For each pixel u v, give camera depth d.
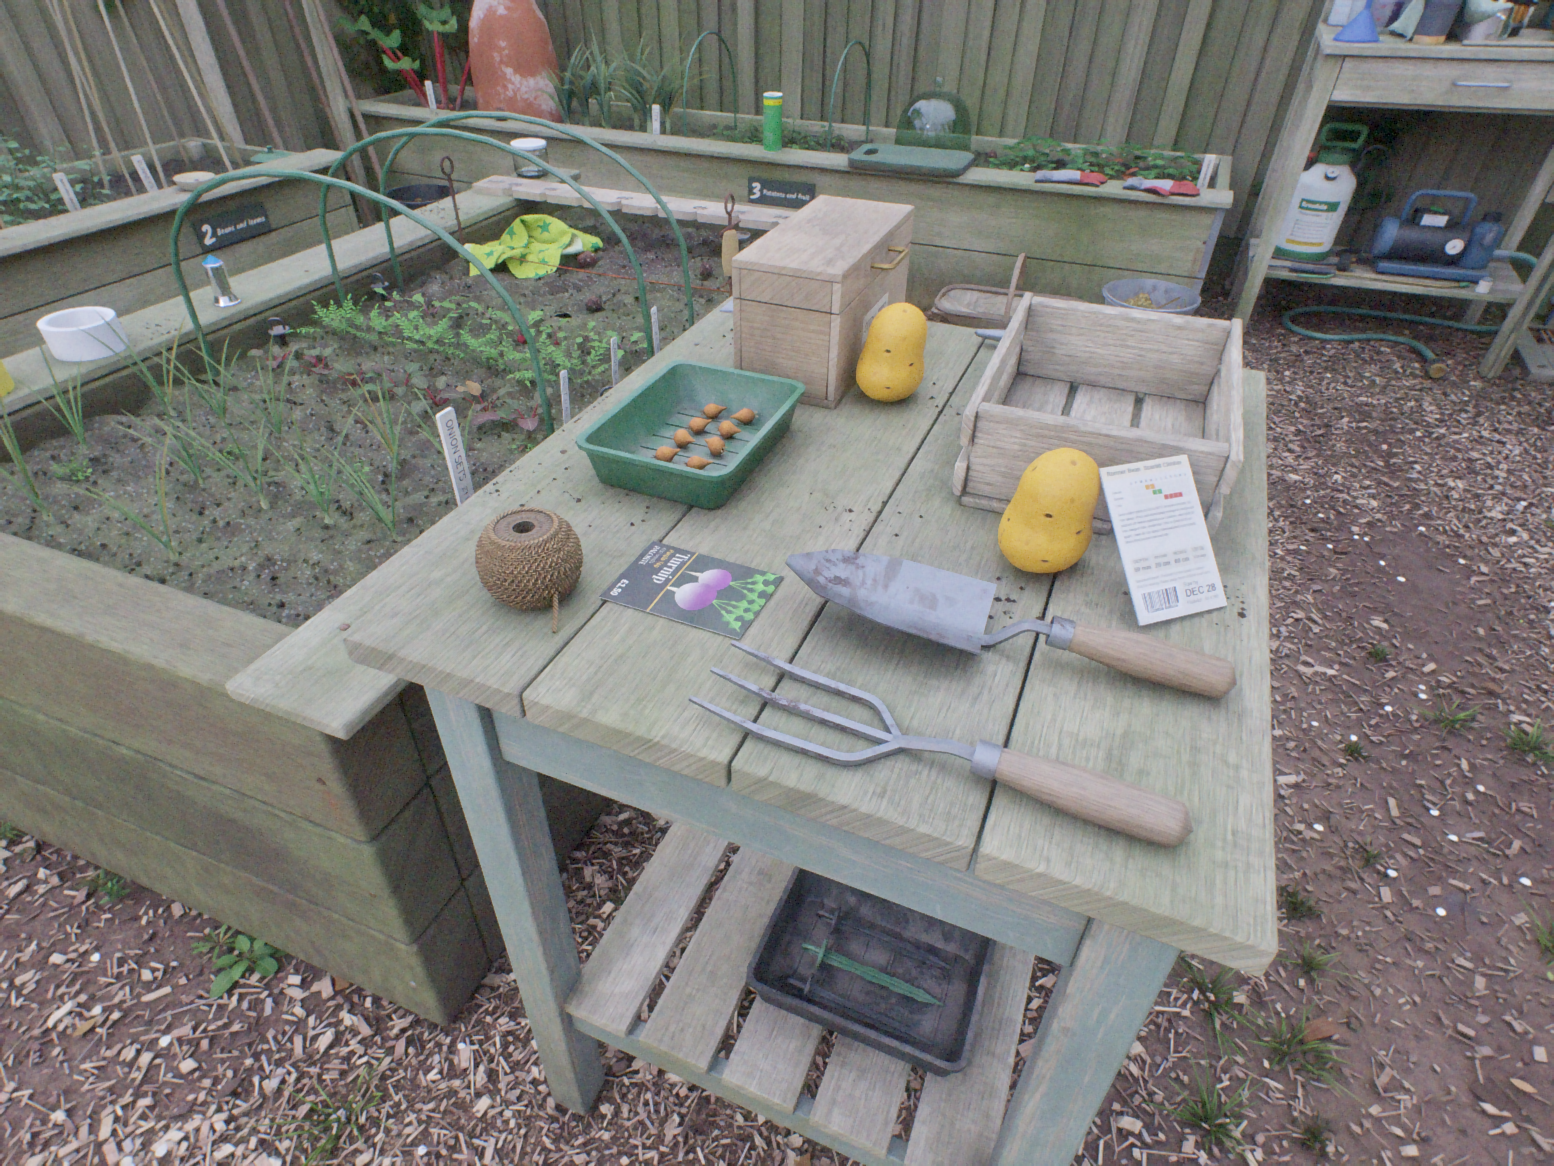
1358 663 1.826
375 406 1.480
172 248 1.414
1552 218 3.134
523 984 0.970
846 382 0.949
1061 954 0.597
